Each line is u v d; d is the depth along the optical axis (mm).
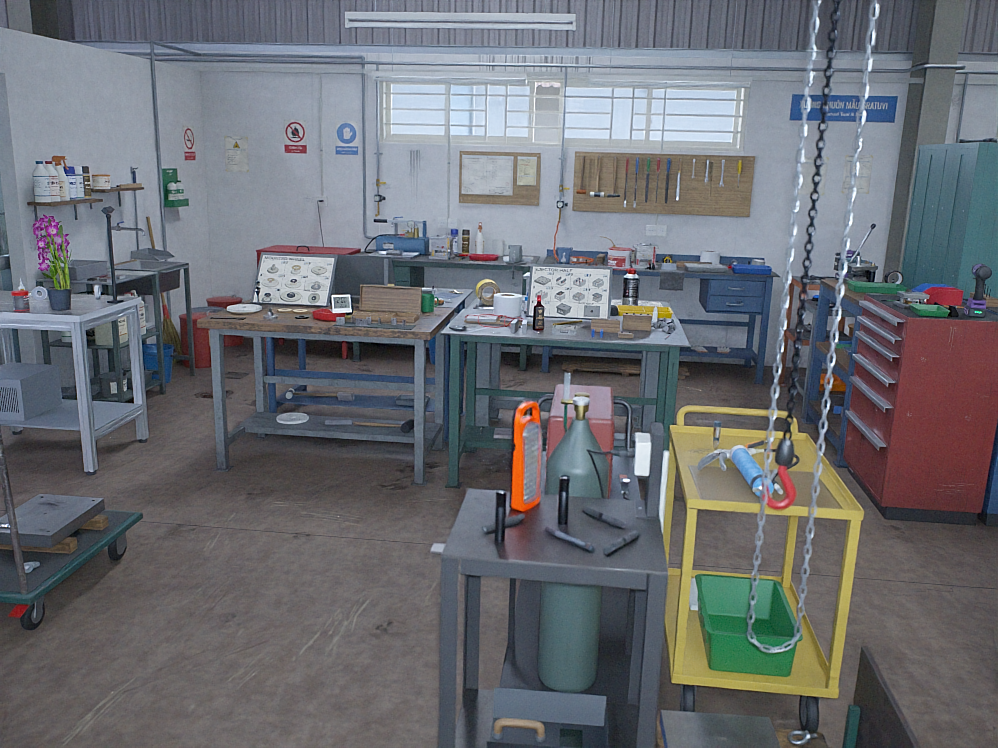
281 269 4880
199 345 6653
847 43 6773
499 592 3386
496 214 7284
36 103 5236
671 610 2968
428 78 7103
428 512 4123
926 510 4154
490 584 3447
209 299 7434
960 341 3938
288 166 7402
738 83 6817
